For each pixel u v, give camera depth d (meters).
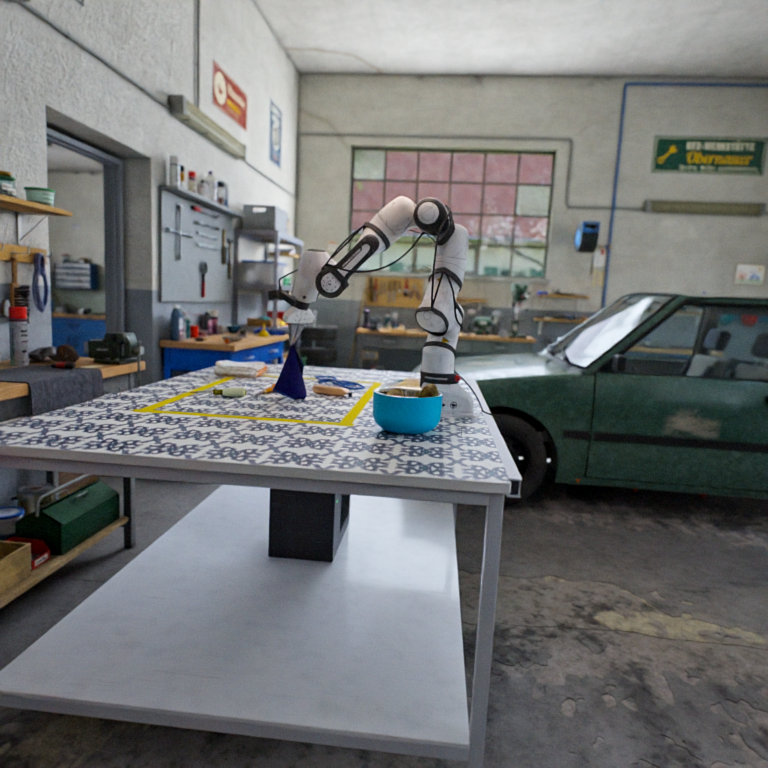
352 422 1.804
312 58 6.499
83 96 2.976
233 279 5.235
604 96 6.620
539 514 3.575
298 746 1.636
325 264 1.959
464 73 6.713
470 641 2.187
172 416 1.764
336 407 2.041
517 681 1.965
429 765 1.591
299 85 6.966
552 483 4.219
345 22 5.613
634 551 3.085
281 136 6.394
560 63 6.306
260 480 1.325
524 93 6.705
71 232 7.204
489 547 1.293
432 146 6.892
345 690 1.530
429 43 5.976
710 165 6.592
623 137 6.655
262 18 5.557
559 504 3.776
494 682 1.954
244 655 1.657
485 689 1.339
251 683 1.539
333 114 6.969
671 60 6.098
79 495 2.531
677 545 3.194
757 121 6.484
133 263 3.795
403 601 1.999
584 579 2.735
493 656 2.102
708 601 2.582
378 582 2.125
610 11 5.167
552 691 1.922
